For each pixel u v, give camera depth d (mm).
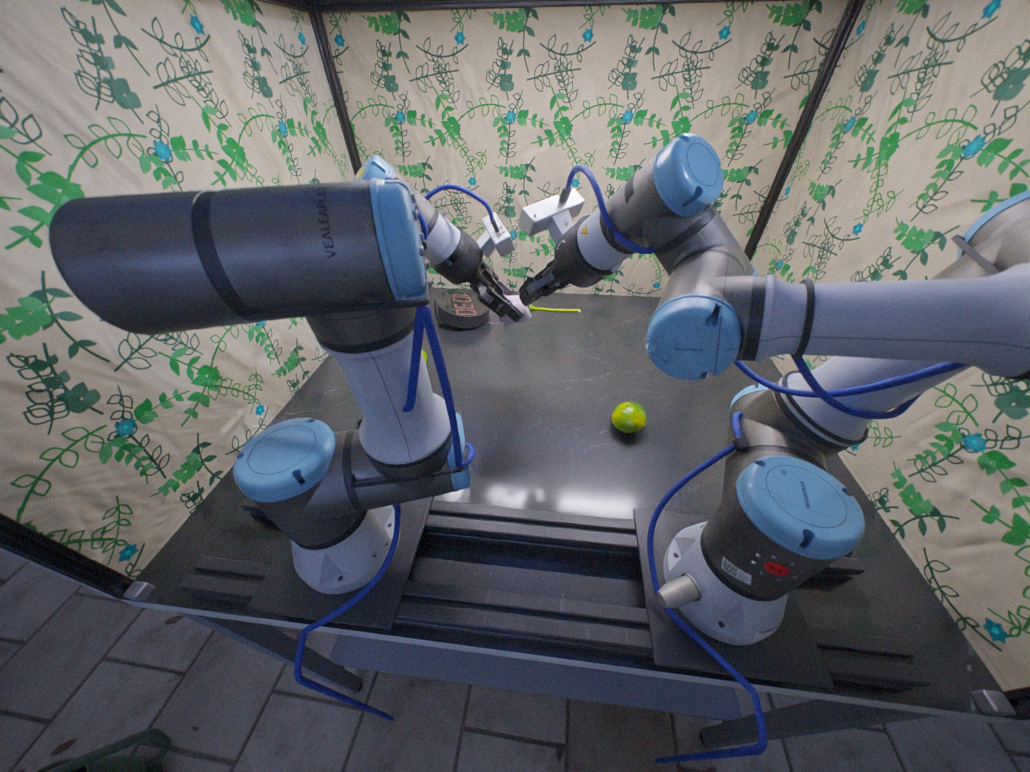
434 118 846
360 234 188
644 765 945
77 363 413
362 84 818
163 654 1136
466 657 942
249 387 651
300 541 376
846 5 660
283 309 204
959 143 472
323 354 855
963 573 436
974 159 453
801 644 387
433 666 928
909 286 207
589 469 615
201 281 180
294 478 317
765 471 316
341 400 751
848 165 655
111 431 449
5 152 350
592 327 958
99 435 438
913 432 507
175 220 173
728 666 362
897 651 387
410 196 210
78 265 167
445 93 812
